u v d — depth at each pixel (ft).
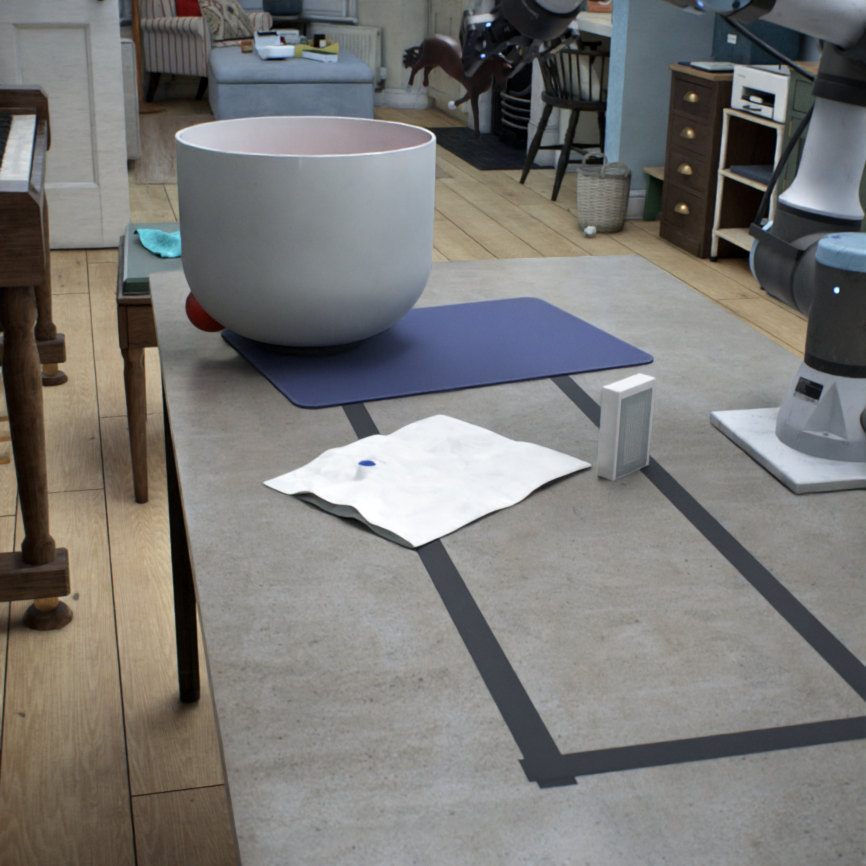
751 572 3.647
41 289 11.738
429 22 29.071
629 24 18.229
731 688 3.093
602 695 3.055
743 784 2.746
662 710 3.001
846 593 3.544
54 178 16.472
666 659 3.210
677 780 2.756
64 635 7.899
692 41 18.541
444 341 5.524
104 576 8.611
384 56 29.591
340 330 5.065
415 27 29.172
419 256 5.141
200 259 5.032
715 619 3.398
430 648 3.236
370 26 29.594
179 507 6.868
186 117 27.614
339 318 5.006
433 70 29.053
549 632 3.320
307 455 4.367
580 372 5.206
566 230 18.433
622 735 2.906
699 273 16.359
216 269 4.980
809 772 2.789
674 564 3.685
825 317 4.263
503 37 4.656
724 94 16.312
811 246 4.438
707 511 4.019
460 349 5.427
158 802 6.436
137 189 20.527
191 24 27.277
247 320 5.039
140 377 9.329
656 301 6.220
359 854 2.517
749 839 2.580
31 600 8.288
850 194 4.504
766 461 4.325
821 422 4.341
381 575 3.587
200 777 6.634
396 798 2.681
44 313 11.830
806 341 4.388
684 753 2.844
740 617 3.411
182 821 6.306
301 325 5.004
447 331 5.657
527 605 3.448
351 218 4.847
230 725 2.909
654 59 18.496
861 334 4.217
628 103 18.629
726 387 5.094
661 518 3.967
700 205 16.948
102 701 7.249
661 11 18.277
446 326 5.725
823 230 4.493
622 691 3.072
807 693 3.078
